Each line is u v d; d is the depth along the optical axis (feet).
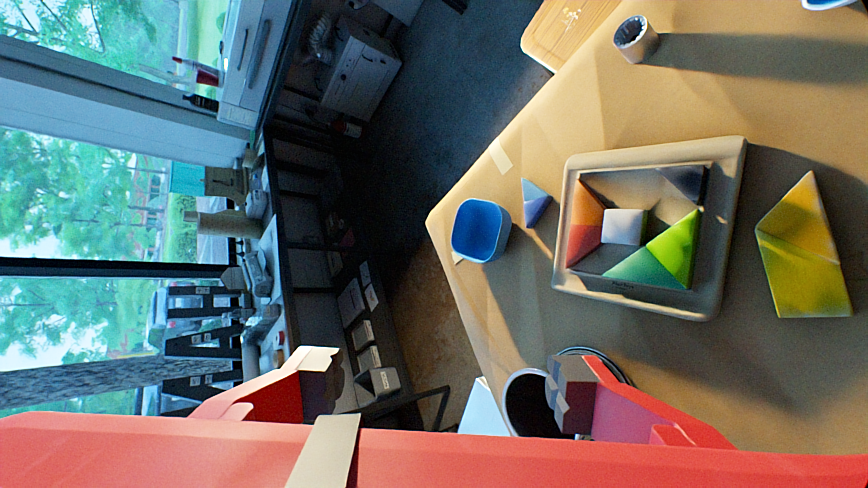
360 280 7.030
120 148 7.609
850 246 0.874
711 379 1.065
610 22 1.403
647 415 0.258
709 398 1.066
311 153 9.569
